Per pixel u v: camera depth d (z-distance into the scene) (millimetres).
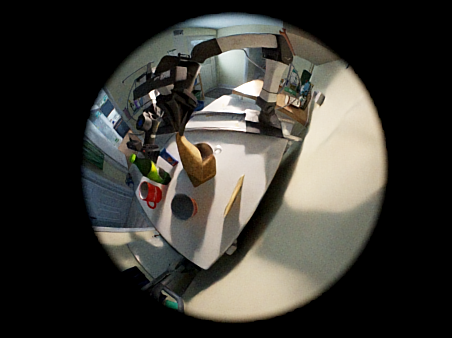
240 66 1519
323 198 141
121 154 1188
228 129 448
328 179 149
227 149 427
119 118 1092
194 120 507
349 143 86
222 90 2231
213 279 249
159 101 116
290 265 88
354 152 67
